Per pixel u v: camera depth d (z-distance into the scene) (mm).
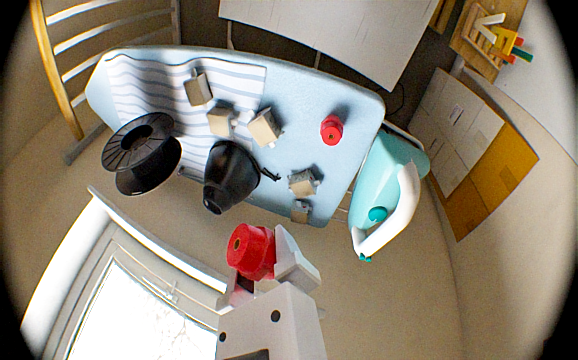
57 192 389
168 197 547
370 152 321
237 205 589
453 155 650
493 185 415
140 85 348
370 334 385
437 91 777
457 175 614
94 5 362
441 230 670
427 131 862
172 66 300
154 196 534
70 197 407
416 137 964
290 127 334
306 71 264
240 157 381
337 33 238
